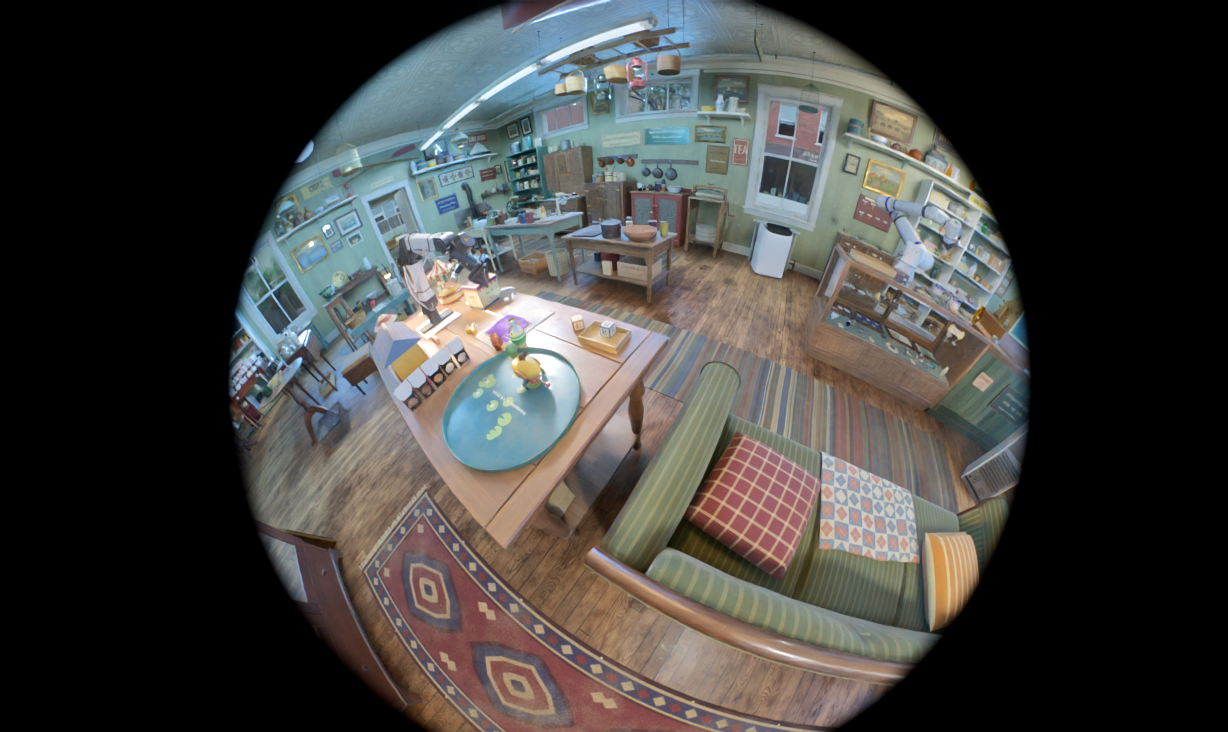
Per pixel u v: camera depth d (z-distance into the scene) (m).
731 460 0.723
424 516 1.048
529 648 0.671
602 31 0.745
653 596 0.305
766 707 0.425
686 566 0.362
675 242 3.689
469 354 0.822
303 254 1.711
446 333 0.940
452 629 0.667
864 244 2.106
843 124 1.407
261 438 1.201
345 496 1.030
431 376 0.673
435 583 0.809
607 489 1.223
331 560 0.636
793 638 0.216
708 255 3.450
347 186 1.809
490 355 0.812
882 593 0.411
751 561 0.546
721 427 0.734
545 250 3.909
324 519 0.869
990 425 0.822
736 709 0.449
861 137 1.294
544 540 1.036
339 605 0.459
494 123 3.458
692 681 0.574
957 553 0.302
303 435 1.338
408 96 1.159
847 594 0.454
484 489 0.489
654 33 0.781
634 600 0.849
